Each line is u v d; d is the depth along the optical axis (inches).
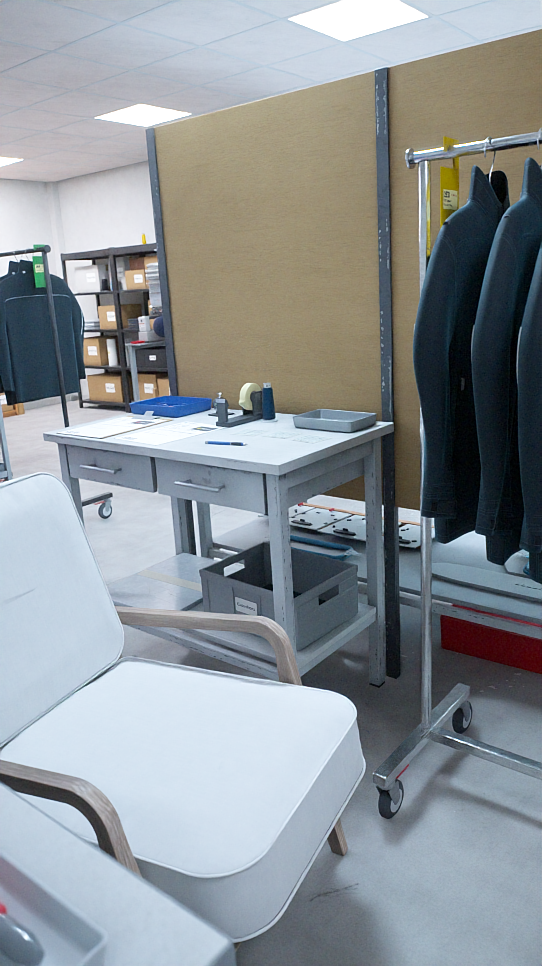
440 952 57.37
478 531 56.01
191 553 117.28
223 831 45.99
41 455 248.13
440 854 67.30
